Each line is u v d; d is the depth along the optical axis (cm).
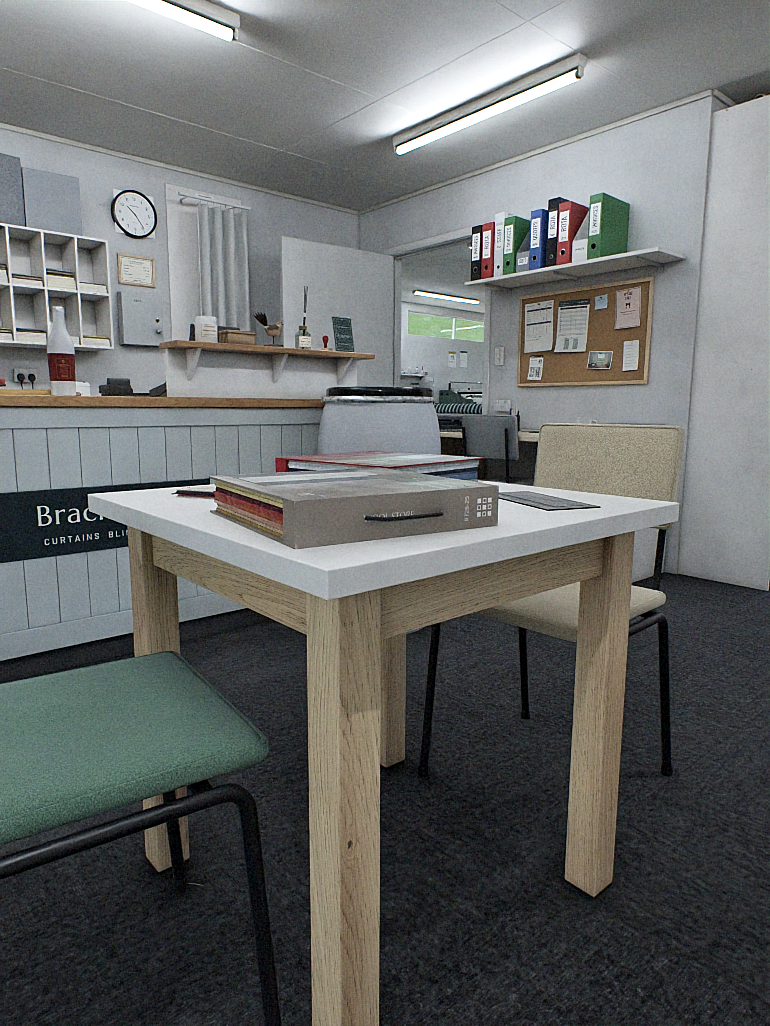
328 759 77.8
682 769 165.5
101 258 390.9
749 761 169.5
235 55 293.6
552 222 365.1
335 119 358.6
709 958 108.7
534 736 181.8
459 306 1208.5
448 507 85.4
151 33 276.6
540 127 367.5
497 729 185.6
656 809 149.0
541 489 130.6
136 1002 100.2
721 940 112.4
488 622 278.0
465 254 797.1
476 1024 96.9
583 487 167.8
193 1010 98.9
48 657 223.2
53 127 370.7
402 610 82.8
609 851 122.7
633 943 111.7
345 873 79.1
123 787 74.5
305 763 167.5
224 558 82.0
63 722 88.0
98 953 109.1
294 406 269.0
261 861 85.0
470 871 128.8
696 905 120.3
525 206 409.9
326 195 487.7
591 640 115.9
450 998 101.1
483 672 225.5
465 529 87.4
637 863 131.3
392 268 503.4
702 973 105.8
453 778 161.0
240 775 161.9
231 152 405.9
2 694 95.4
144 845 136.0
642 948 110.6
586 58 293.5
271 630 266.7
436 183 460.4
